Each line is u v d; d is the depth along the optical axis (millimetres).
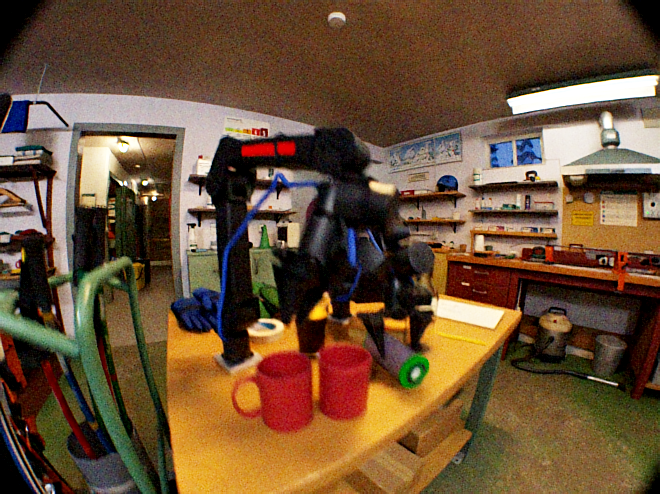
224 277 418
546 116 1623
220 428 282
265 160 365
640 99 877
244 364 455
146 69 1238
